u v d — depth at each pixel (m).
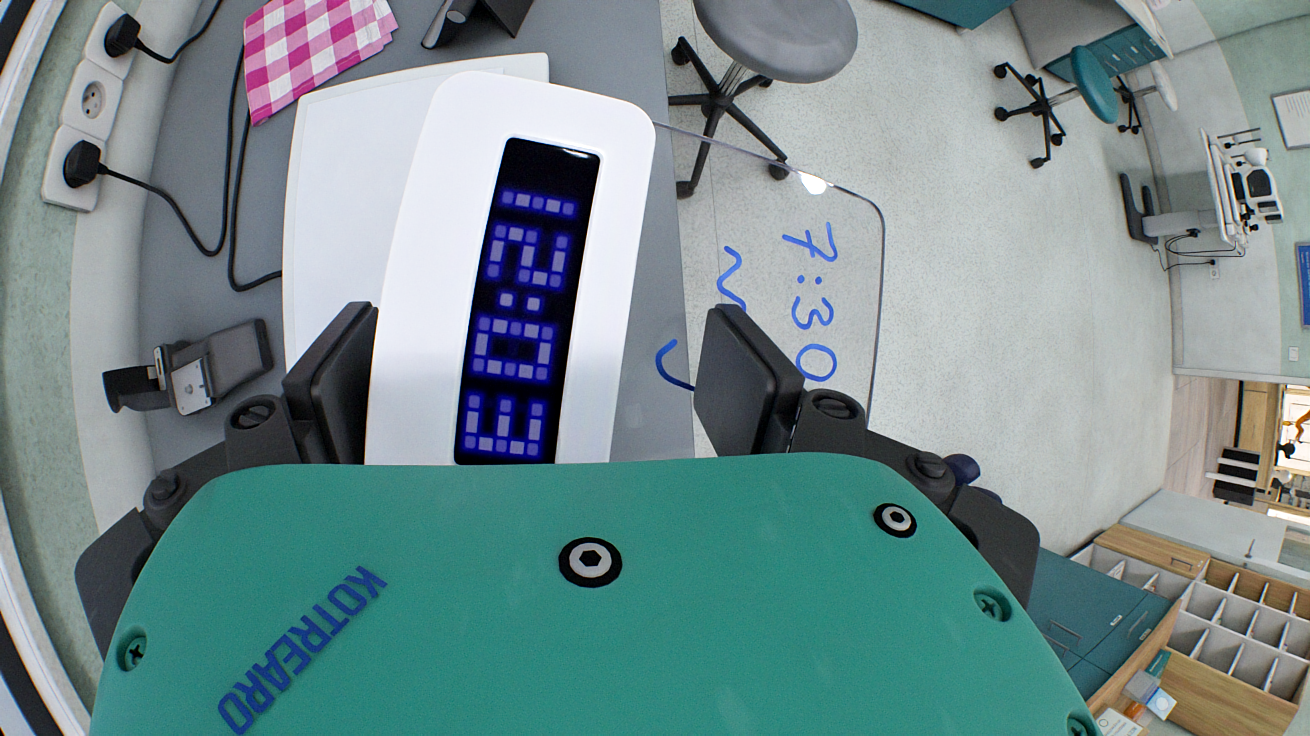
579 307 0.097
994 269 1.513
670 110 1.255
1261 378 1.165
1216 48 0.902
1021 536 0.065
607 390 0.099
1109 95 1.066
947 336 1.473
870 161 1.386
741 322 0.107
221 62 0.265
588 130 0.096
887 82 1.393
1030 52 1.550
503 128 0.090
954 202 1.462
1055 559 1.381
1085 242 1.658
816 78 0.740
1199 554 1.094
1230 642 0.557
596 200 0.097
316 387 0.067
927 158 1.433
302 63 0.288
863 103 1.375
